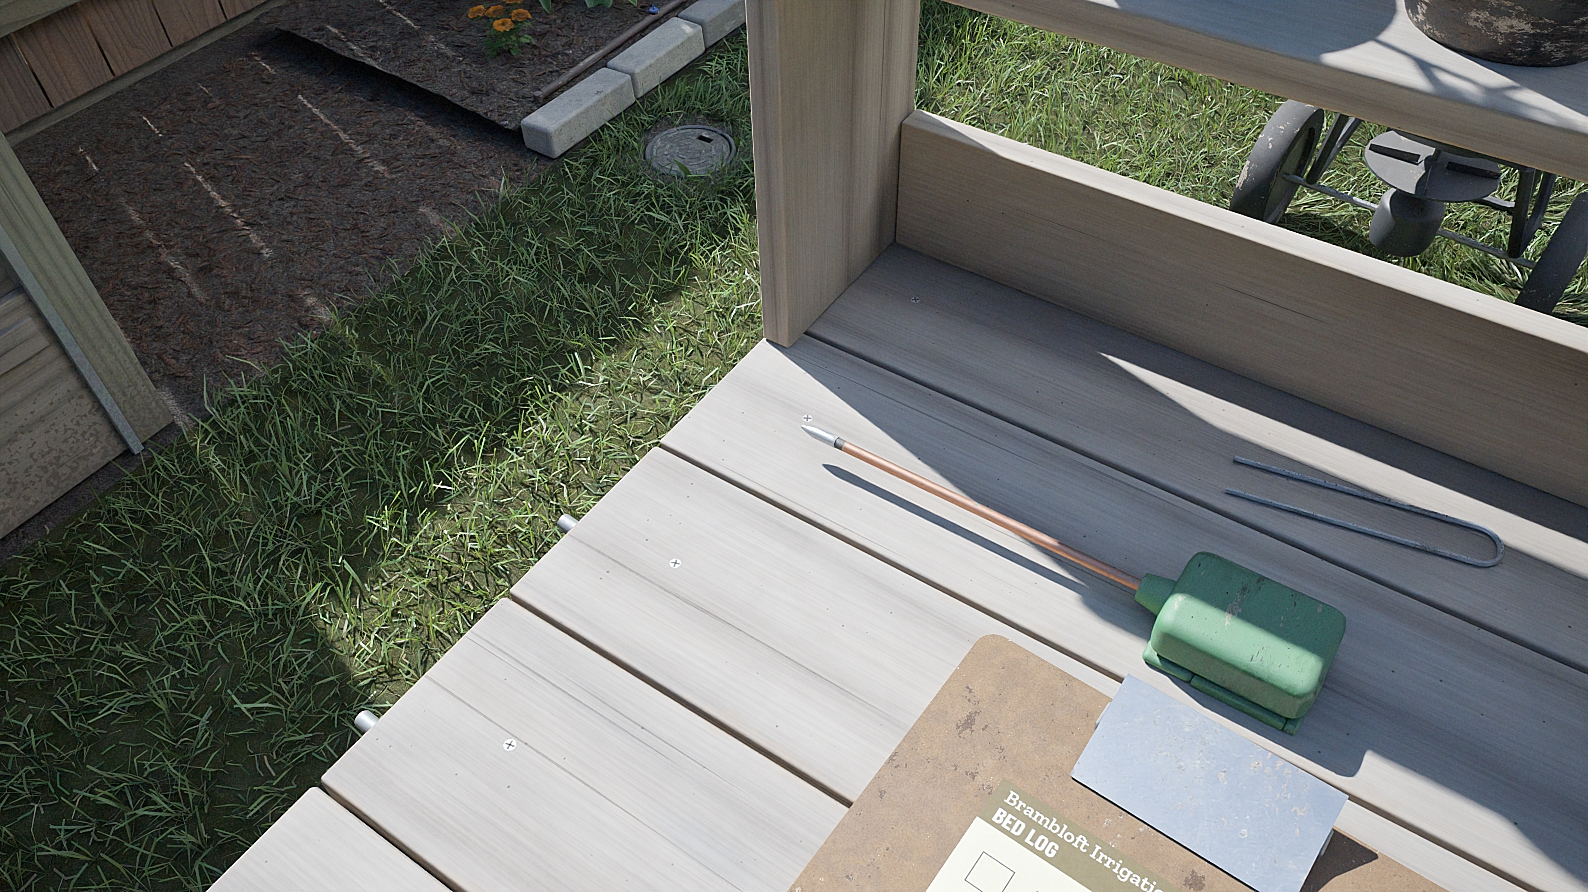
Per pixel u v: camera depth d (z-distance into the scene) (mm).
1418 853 475
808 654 546
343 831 493
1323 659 499
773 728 520
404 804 501
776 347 689
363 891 476
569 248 2120
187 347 1964
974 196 689
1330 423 636
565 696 534
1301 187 2178
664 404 1844
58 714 1495
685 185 2209
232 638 1546
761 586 573
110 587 1623
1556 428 572
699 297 2017
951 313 706
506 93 2387
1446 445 614
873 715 524
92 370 1682
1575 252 1693
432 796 503
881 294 719
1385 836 480
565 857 483
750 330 1931
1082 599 563
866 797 494
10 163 1484
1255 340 640
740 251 2100
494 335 1949
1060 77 2470
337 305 2033
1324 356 622
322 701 1498
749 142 2289
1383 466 614
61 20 2368
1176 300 654
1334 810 466
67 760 1451
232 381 1824
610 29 2549
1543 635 542
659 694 534
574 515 1695
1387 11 417
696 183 2193
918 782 498
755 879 475
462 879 478
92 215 2233
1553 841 476
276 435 1820
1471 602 556
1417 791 492
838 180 652
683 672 541
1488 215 2113
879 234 729
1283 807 472
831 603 565
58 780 1430
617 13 2594
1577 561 570
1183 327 663
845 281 715
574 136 2327
